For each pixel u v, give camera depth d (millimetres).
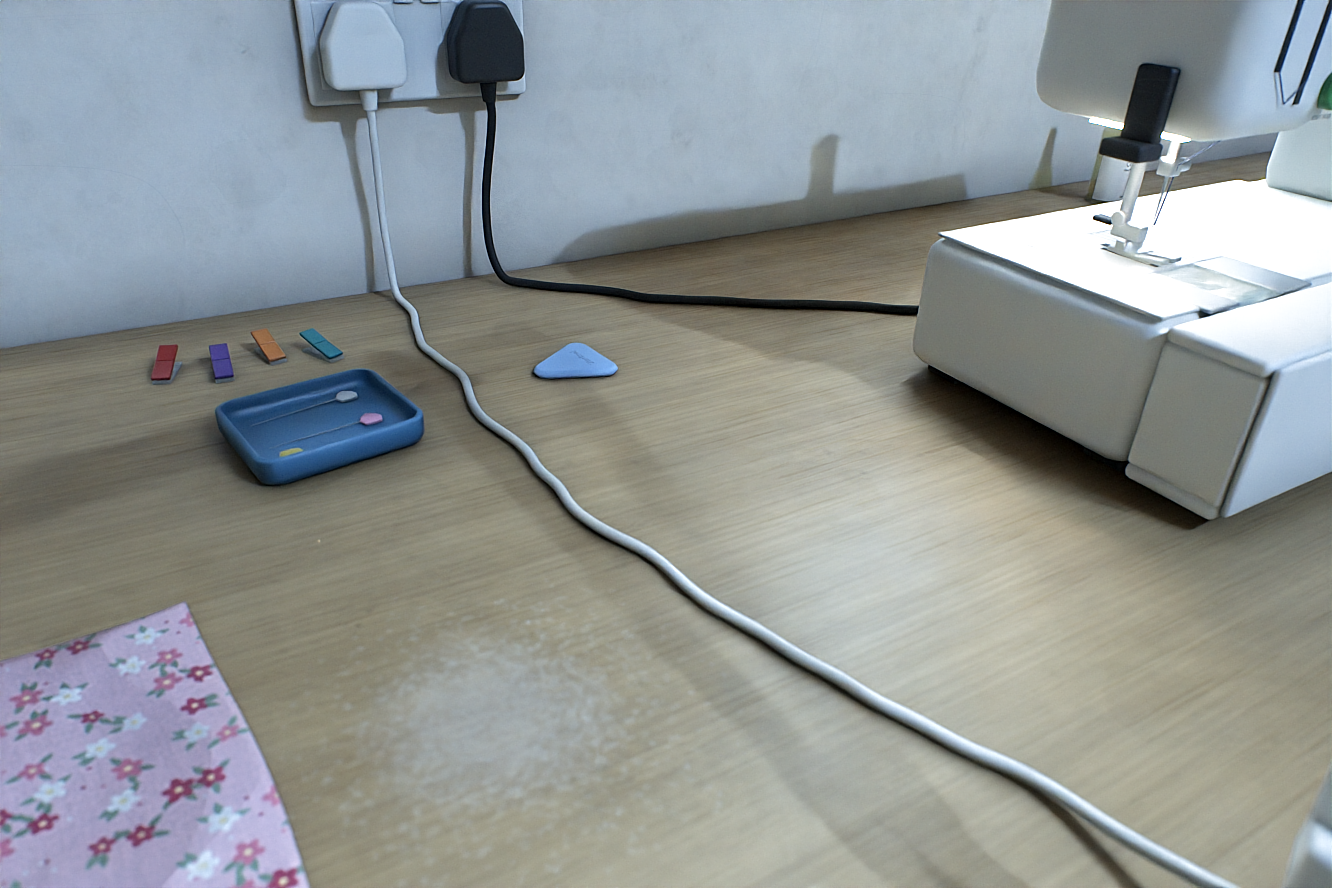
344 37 572
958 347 544
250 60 579
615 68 701
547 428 511
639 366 583
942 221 876
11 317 575
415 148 652
